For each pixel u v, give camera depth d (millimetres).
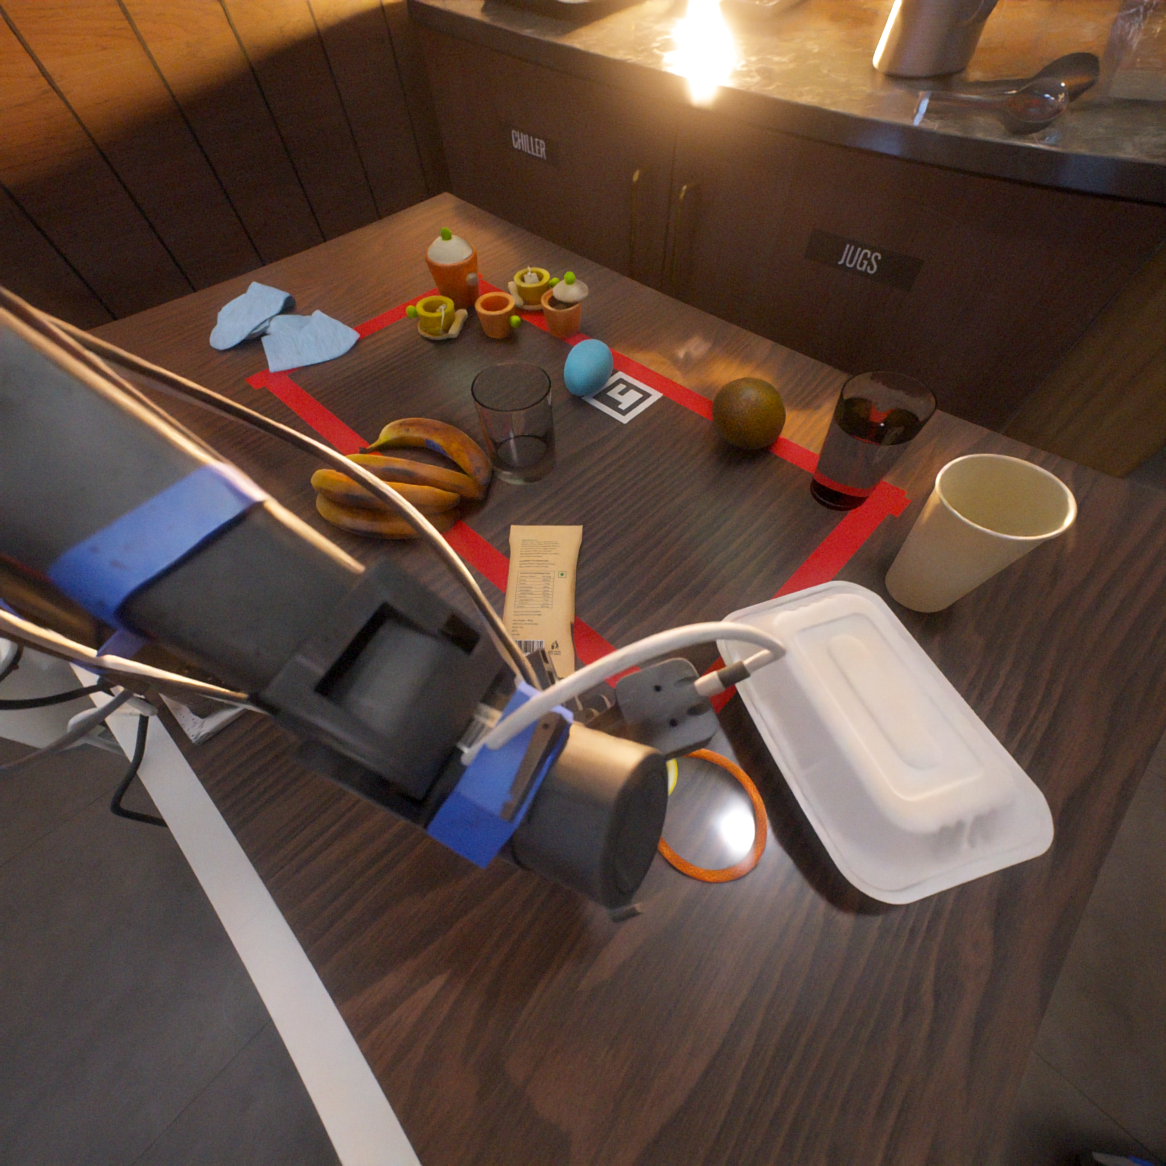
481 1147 325
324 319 794
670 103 870
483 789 200
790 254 873
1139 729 445
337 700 178
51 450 148
